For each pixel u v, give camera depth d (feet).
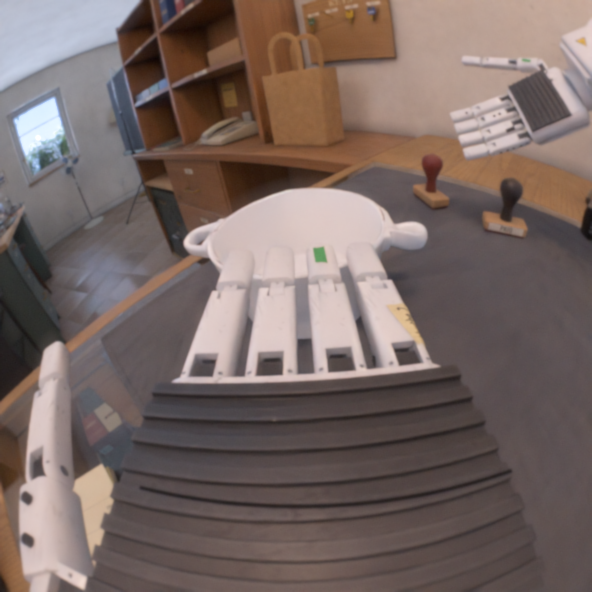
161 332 0.896
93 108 9.712
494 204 1.255
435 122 2.448
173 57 3.336
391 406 0.180
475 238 1.046
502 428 0.501
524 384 0.562
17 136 7.593
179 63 3.463
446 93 2.163
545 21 0.958
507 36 1.344
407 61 2.190
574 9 0.626
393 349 0.290
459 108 2.175
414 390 0.196
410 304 0.836
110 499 0.456
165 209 5.832
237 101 4.075
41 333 4.878
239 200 3.869
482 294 0.815
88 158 10.719
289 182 4.408
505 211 0.993
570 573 0.173
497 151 0.835
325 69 2.178
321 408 0.185
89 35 6.250
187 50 3.422
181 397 0.203
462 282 0.870
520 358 0.619
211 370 0.276
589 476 0.324
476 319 0.748
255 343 0.298
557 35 0.973
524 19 1.097
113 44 8.566
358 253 0.446
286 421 0.180
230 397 0.201
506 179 0.920
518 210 1.191
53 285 7.795
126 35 3.733
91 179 11.292
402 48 2.118
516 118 0.749
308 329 0.754
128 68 4.229
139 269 7.322
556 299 0.732
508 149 0.807
